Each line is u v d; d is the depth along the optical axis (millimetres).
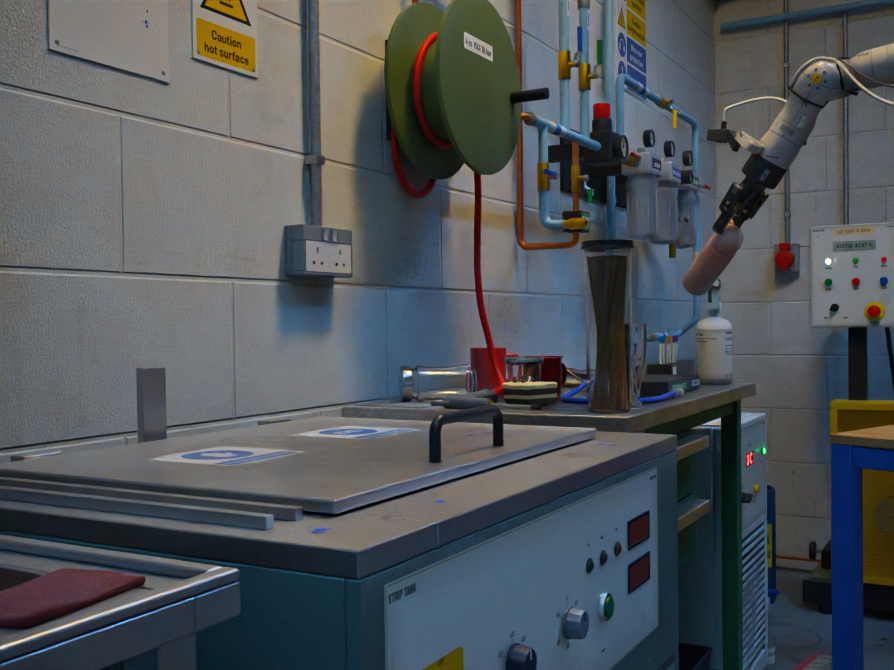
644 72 3389
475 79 1908
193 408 1497
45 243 1265
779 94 4112
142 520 767
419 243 2081
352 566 658
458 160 2076
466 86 1875
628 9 3244
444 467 934
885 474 3491
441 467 934
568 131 2328
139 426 1240
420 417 1734
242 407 1594
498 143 1994
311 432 1251
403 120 1884
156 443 1157
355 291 1874
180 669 600
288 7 1699
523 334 2533
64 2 1289
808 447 4087
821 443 4062
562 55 2322
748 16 4166
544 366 2001
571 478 980
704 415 2097
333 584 666
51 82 1274
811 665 2883
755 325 4181
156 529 745
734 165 4208
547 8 2673
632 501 1141
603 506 1058
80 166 1314
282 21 1685
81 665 506
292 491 810
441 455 1019
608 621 1070
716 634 2481
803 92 1824
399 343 2011
